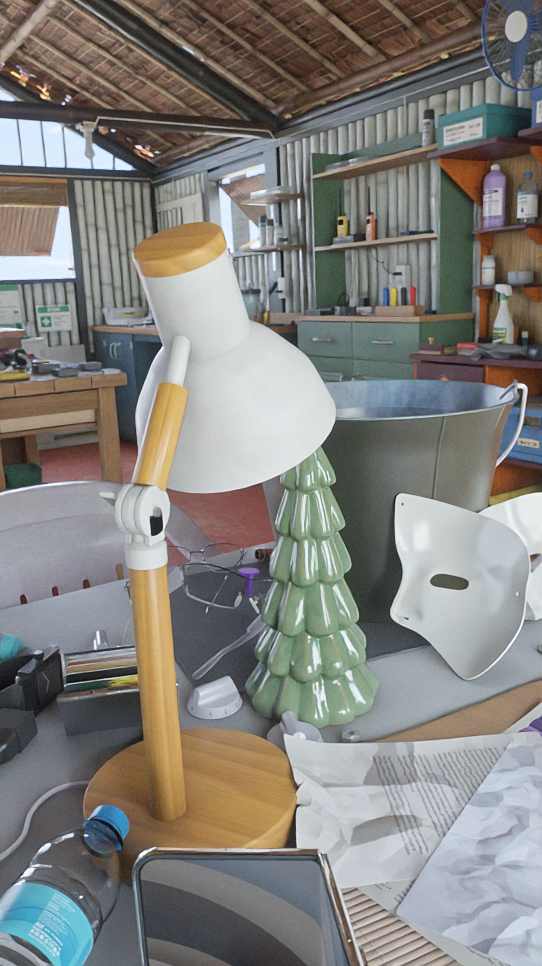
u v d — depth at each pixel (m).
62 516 1.327
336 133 4.201
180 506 4.104
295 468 0.645
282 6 3.774
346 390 1.055
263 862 0.345
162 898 0.353
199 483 0.517
